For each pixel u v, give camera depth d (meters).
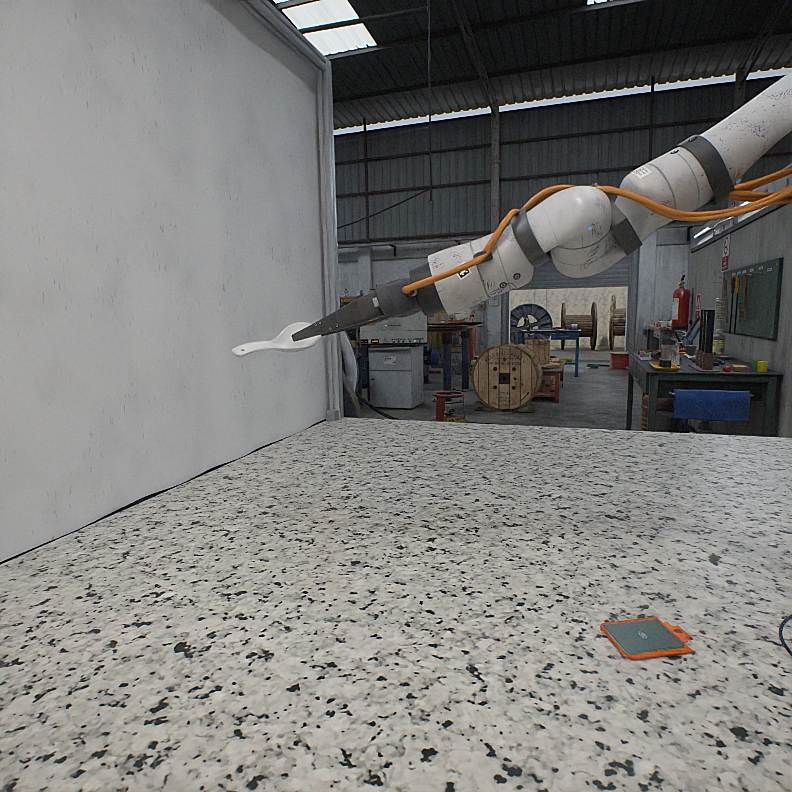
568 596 0.548
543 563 0.621
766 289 2.883
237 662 0.453
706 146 0.543
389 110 11.770
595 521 0.740
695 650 0.454
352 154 12.488
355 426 1.399
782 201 0.554
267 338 1.208
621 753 0.350
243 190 1.103
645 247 10.410
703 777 0.329
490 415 6.099
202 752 0.358
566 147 10.953
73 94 0.722
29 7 0.656
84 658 0.460
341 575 0.603
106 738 0.371
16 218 0.653
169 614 0.529
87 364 0.760
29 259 0.670
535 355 6.467
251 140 1.125
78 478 0.748
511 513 0.777
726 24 8.493
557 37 8.984
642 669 0.432
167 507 0.829
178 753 0.357
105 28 0.771
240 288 1.102
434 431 1.322
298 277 1.323
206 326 1.013
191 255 0.964
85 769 0.344
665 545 0.659
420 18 8.516
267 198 1.187
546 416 5.974
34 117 0.669
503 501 0.827
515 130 11.228
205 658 0.459
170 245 0.906
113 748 0.362
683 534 0.690
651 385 2.869
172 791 0.328
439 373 10.320
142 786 0.331
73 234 0.731
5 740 0.368
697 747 0.352
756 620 0.495
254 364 1.165
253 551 0.669
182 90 0.926
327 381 1.515
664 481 0.903
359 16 8.477
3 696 0.413
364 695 0.411
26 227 0.665
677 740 0.359
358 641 0.480
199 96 0.966
